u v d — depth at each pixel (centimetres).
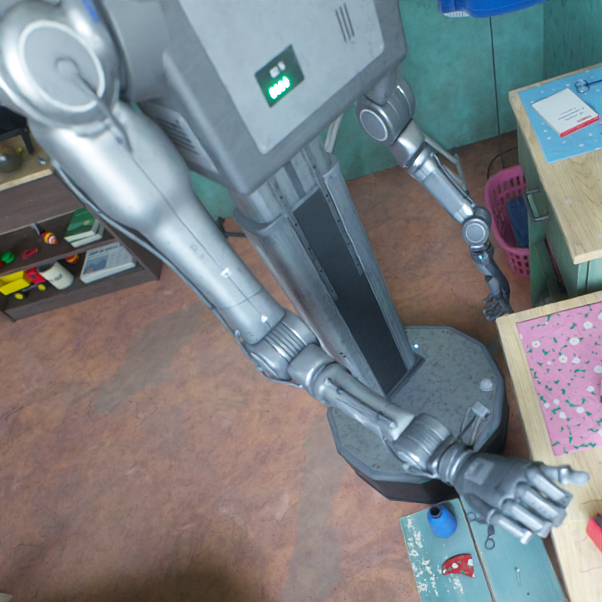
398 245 219.4
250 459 183.7
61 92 46.0
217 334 218.0
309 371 78.0
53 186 195.1
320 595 154.6
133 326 232.5
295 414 188.8
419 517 111.4
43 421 216.1
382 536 159.2
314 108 65.3
